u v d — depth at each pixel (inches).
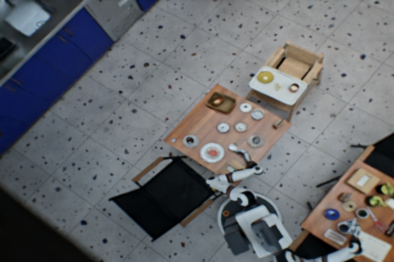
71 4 107.41
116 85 137.24
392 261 83.04
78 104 137.21
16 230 7.98
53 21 106.62
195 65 135.07
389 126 119.56
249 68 131.83
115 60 140.24
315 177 118.31
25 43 105.84
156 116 131.62
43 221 9.31
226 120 97.53
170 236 119.40
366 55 127.22
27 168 132.87
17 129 128.65
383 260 83.35
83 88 138.78
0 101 111.56
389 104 121.51
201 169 124.08
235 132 96.29
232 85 130.92
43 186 130.13
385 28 128.99
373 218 85.79
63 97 138.88
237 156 94.46
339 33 130.82
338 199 88.27
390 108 121.11
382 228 85.21
